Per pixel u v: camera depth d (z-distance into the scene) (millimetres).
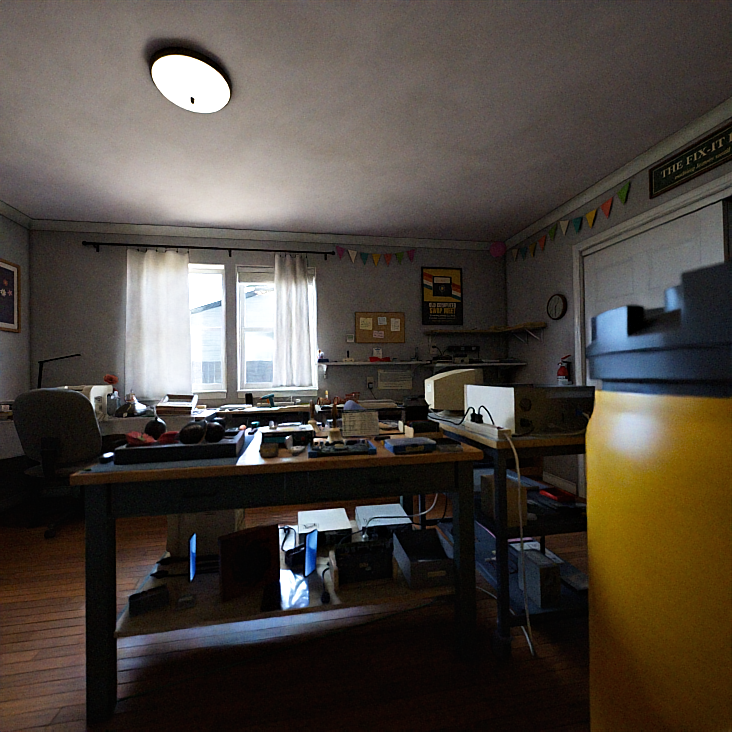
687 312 591
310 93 1823
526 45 1574
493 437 1341
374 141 2210
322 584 1403
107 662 1119
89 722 1106
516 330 3644
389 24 1468
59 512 2654
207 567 1542
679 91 1851
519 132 2149
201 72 1620
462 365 3581
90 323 3318
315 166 2466
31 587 1838
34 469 2485
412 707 1145
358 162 2428
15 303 3063
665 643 621
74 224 3283
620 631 723
